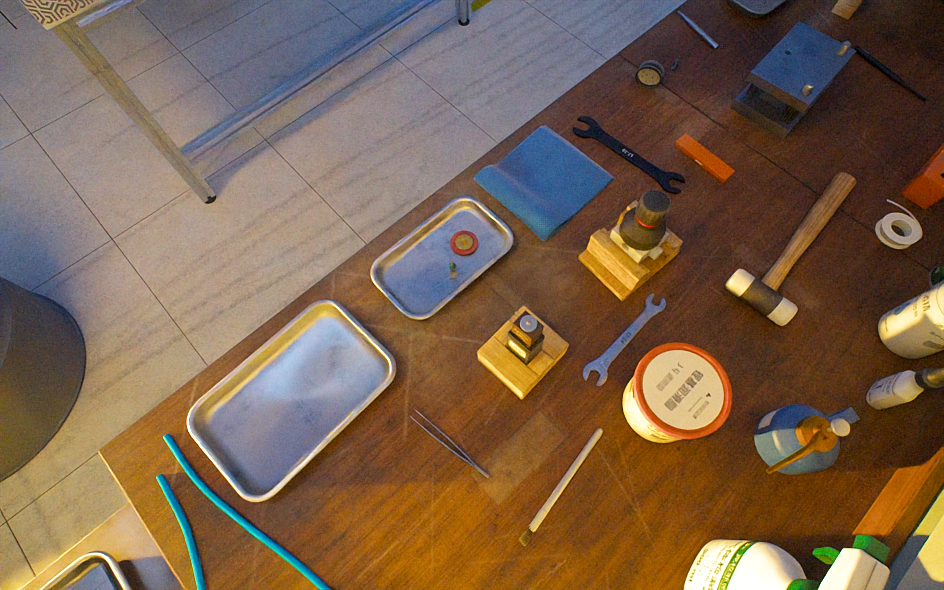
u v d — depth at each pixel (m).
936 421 0.676
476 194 0.830
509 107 2.002
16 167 1.879
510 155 0.851
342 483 0.654
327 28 2.172
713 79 0.931
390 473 0.659
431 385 0.705
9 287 1.443
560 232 0.802
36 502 1.429
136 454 0.667
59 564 0.661
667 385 0.608
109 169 1.879
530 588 0.608
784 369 0.716
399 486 0.653
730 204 0.824
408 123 1.969
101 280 1.700
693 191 0.834
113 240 1.762
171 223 1.788
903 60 0.950
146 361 1.591
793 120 0.860
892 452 0.672
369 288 0.763
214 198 1.821
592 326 0.741
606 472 0.661
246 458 0.665
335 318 0.741
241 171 1.877
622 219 0.710
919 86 0.925
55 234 1.769
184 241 1.760
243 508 0.642
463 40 2.147
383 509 0.642
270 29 2.169
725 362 0.720
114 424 1.514
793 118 0.851
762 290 0.725
